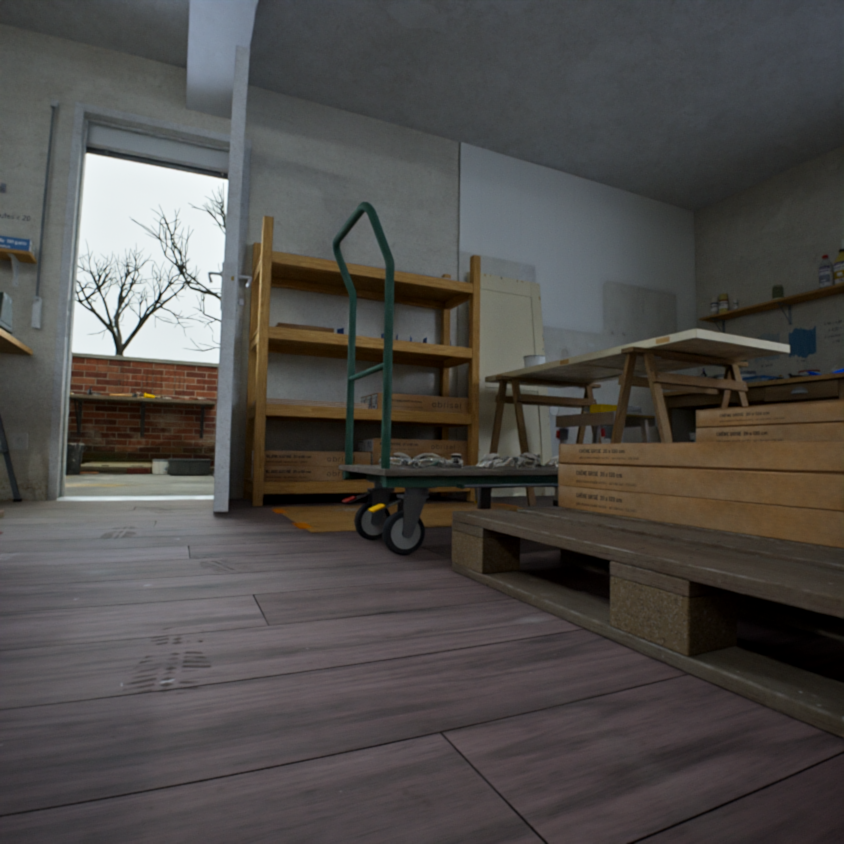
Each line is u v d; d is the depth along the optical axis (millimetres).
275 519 2196
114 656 711
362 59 2988
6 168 2674
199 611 927
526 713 582
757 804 422
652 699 617
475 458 3234
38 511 2242
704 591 707
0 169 2663
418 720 564
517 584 1082
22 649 720
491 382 3451
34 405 2693
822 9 2505
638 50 2858
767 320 4135
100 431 5825
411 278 3113
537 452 3739
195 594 1035
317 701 602
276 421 3200
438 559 1439
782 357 4018
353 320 1762
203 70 2730
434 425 3570
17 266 2678
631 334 4394
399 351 3091
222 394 2278
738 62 2908
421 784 451
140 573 1193
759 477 948
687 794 437
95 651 726
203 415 6034
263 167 3226
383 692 630
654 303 4521
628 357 2279
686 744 517
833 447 836
